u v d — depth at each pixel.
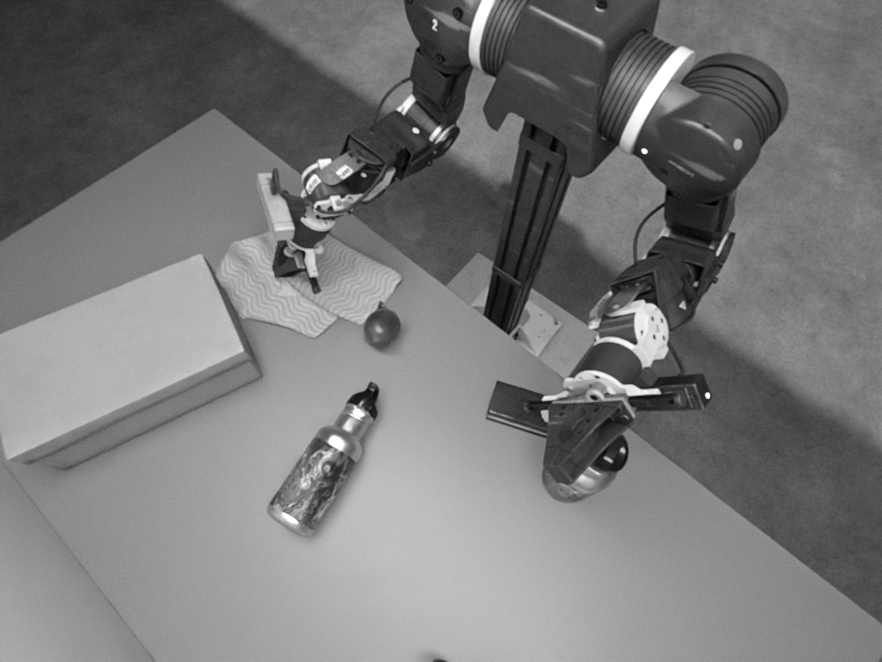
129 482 0.700
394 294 0.845
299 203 0.631
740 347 1.692
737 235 1.898
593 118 0.487
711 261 0.594
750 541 0.692
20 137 2.000
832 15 2.520
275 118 2.089
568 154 0.538
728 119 0.424
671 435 1.552
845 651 0.638
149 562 0.658
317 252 0.727
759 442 1.551
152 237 0.880
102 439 0.685
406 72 2.238
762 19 2.488
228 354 0.673
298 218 0.665
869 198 1.999
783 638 0.642
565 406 0.490
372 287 0.838
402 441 0.737
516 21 0.489
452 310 0.835
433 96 0.648
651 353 0.505
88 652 0.640
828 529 1.445
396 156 0.698
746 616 0.652
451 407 0.762
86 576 0.777
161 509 0.686
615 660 0.626
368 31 2.354
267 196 0.630
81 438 0.648
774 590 0.666
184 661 0.612
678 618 0.648
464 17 0.510
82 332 0.681
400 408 0.759
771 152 2.093
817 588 0.669
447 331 0.818
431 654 0.623
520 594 0.655
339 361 0.789
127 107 2.091
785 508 1.467
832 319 1.751
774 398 1.616
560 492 0.655
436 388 0.775
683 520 0.701
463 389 0.775
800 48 2.398
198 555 0.663
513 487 0.714
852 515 1.464
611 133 0.498
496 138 2.079
